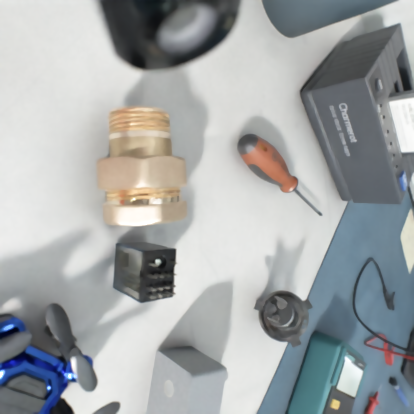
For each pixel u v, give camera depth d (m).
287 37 0.294
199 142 0.231
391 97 0.292
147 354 0.209
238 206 0.263
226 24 0.060
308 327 0.345
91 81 0.176
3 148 0.149
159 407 0.201
